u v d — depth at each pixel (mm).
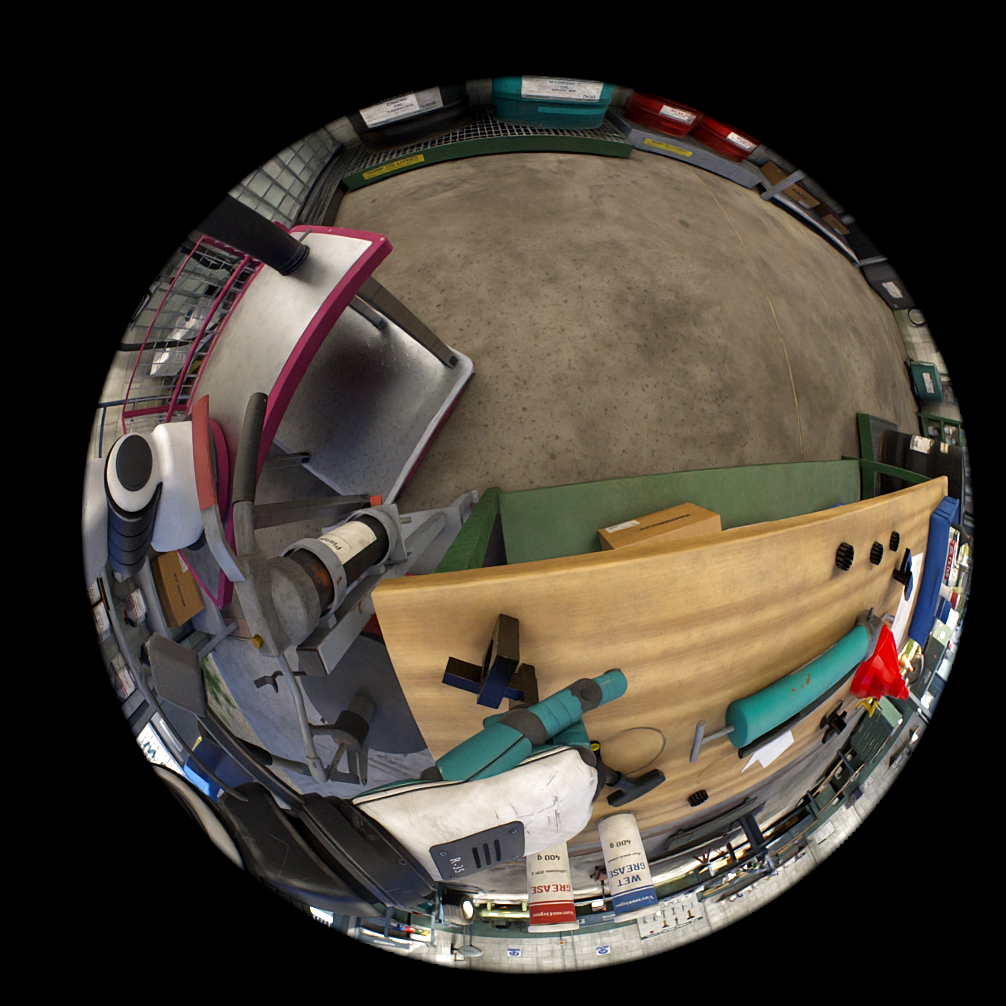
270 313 256
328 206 723
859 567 289
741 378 1109
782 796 1993
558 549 1059
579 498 1030
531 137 649
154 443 156
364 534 385
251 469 201
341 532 353
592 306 1052
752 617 289
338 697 580
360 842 57
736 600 283
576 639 284
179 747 684
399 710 586
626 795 303
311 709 1371
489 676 221
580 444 1154
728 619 287
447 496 1176
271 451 1111
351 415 960
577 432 1146
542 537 1050
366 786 1514
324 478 996
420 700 294
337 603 289
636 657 290
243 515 193
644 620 283
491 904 2427
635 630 284
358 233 243
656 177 852
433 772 110
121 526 90
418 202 897
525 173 872
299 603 223
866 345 1011
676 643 289
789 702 259
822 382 1099
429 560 909
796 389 1113
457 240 971
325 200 719
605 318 1063
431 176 846
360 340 909
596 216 951
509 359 1089
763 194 711
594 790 122
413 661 285
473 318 1053
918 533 294
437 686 291
